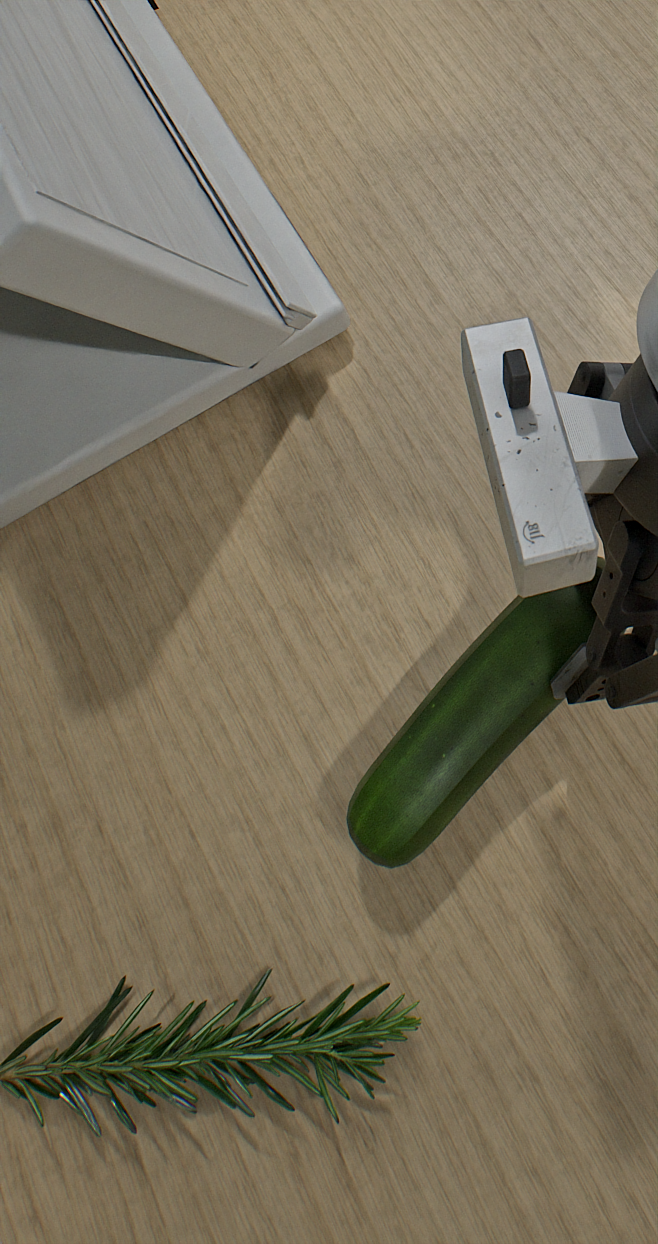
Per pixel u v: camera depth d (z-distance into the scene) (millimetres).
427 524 548
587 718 501
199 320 517
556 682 463
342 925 458
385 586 532
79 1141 421
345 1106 427
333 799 483
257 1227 408
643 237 638
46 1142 421
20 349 566
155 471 563
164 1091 419
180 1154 419
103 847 473
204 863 470
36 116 486
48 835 476
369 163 665
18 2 570
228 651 516
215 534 545
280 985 447
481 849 473
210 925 458
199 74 702
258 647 517
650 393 372
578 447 366
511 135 677
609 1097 428
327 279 599
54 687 508
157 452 568
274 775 488
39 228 424
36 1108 417
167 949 454
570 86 697
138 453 568
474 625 522
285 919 459
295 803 482
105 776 488
